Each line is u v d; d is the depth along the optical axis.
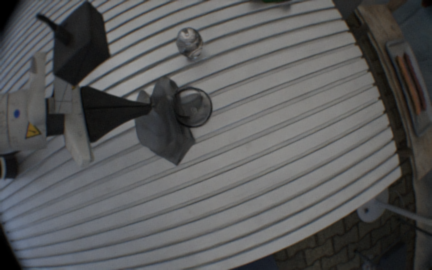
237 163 0.455
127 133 0.456
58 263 0.429
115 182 0.440
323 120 0.448
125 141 0.444
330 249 1.311
